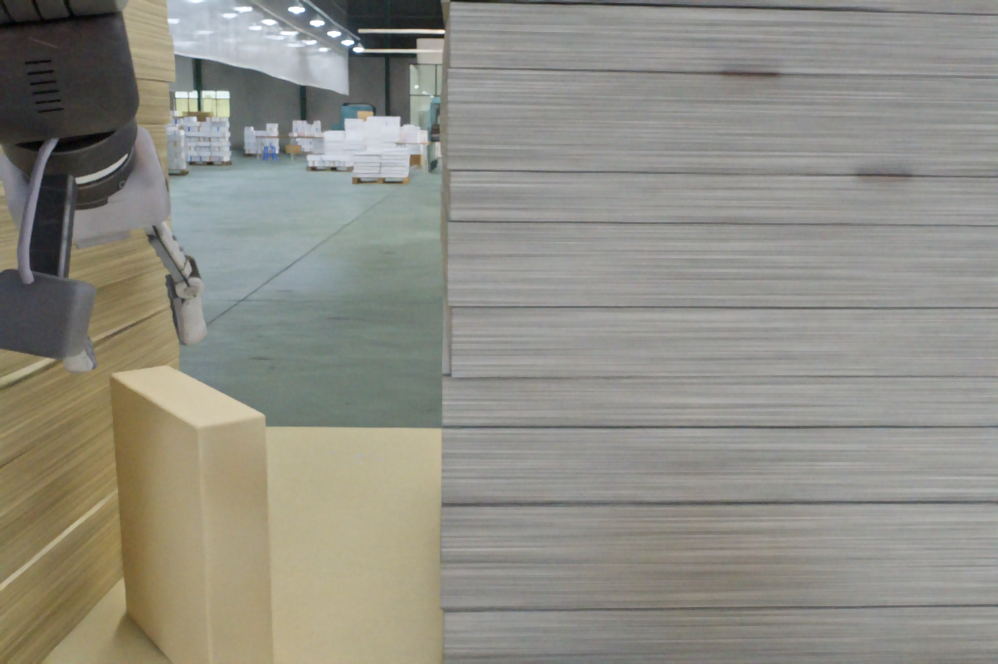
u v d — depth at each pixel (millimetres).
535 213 493
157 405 562
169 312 787
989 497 541
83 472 649
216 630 544
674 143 490
